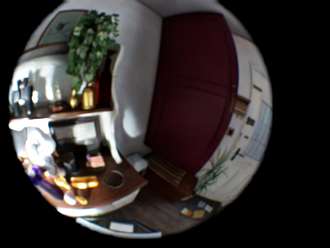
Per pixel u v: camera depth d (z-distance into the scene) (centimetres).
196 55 45.0
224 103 35.6
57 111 20.5
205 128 47.4
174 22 47.0
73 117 36.1
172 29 51.5
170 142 71.7
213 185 43.7
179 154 64.2
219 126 38.2
